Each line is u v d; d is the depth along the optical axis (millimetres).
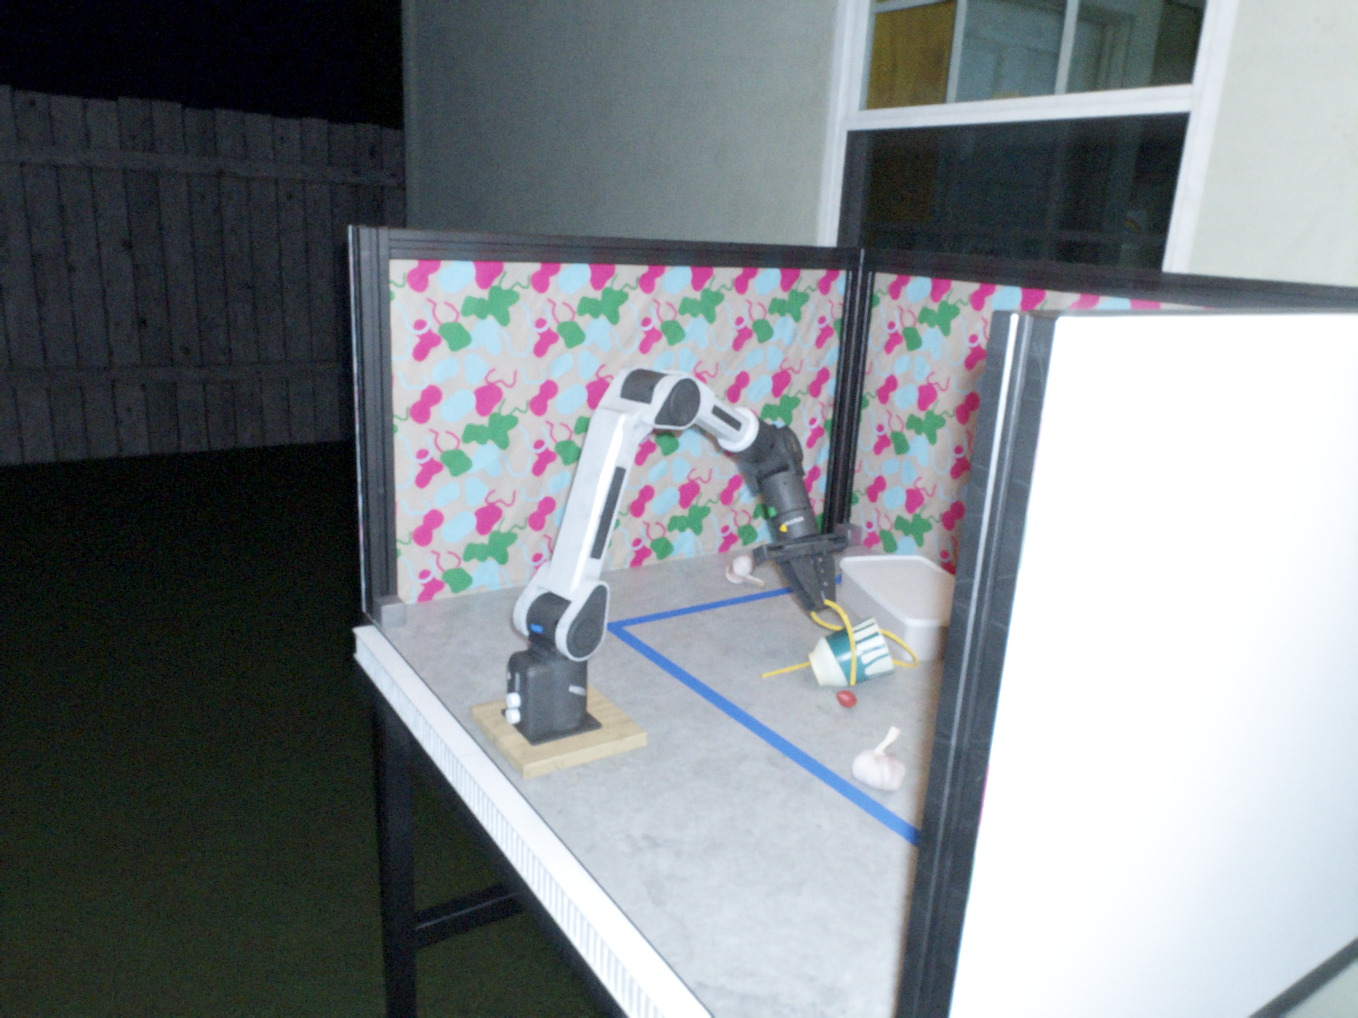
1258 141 1306
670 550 1789
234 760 2504
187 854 2140
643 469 1711
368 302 1345
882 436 1867
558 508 1638
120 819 2246
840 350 1879
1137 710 573
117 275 5229
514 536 1606
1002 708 505
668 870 943
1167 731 600
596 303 1579
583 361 1593
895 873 958
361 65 9809
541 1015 1765
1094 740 555
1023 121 1618
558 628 1097
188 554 3904
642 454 1702
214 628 3255
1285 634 656
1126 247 1494
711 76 2264
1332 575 672
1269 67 1285
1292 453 596
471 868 2146
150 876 2065
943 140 1758
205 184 5341
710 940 855
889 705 1295
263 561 3874
